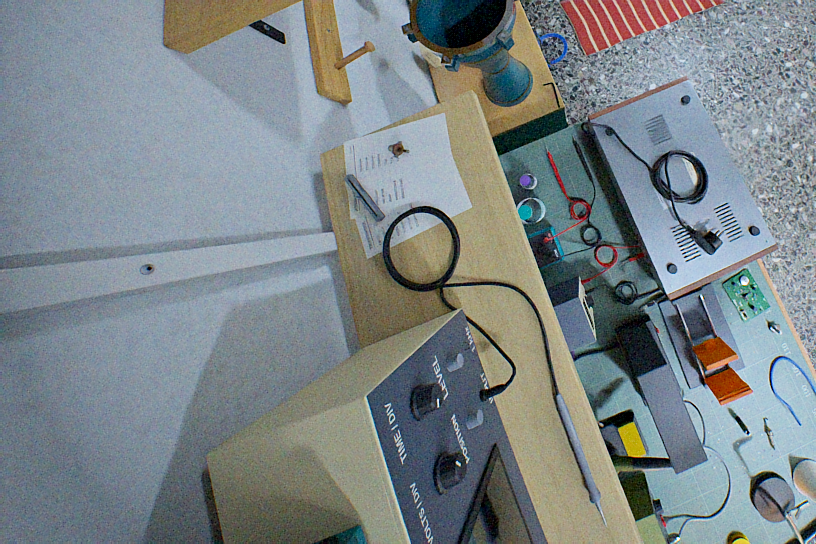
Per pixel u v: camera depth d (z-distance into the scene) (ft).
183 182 0.785
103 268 0.520
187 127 0.846
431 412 0.636
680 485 1.883
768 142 5.285
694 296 2.098
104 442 0.475
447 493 0.603
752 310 2.108
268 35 1.281
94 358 0.509
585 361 2.109
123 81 0.723
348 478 0.507
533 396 0.964
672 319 2.118
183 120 0.841
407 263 1.092
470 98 1.232
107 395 0.505
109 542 0.426
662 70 5.730
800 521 1.780
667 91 2.185
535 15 6.185
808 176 5.101
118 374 0.531
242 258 0.786
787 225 4.936
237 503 0.506
